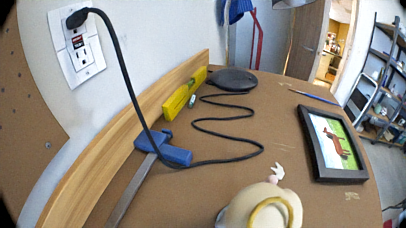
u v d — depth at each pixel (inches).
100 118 6.70
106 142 6.03
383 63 23.05
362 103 34.47
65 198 2.95
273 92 14.02
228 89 14.02
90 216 4.11
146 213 5.15
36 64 2.06
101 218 4.27
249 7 21.50
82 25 3.68
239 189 6.33
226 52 14.51
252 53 55.15
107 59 6.28
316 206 4.58
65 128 4.27
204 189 6.43
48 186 2.68
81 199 3.92
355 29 26.29
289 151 7.94
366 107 34.82
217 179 6.89
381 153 29.65
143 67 9.71
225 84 14.12
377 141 34.00
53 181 3.11
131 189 5.69
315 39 20.88
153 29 9.34
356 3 18.04
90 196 4.58
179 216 5.21
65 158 4.19
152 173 7.11
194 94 13.82
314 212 4.35
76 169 4.00
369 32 21.34
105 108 7.00
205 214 5.33
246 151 8.28
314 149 6.96
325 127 8.95
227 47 14.08
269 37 50.59
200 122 10.55
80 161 4.37
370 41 23.20
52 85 3.22
